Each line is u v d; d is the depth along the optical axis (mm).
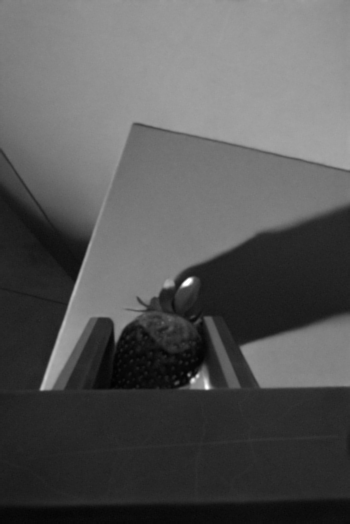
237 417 56
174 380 105
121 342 114
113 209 157
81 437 52
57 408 57
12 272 882
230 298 145
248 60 128
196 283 124
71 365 90
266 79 134
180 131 175
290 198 164
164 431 53
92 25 129
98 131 190
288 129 156
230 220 158
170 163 168
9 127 206
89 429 53
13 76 164
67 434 52
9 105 186
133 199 160
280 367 136
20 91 173
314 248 155
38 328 836
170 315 117
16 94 176
